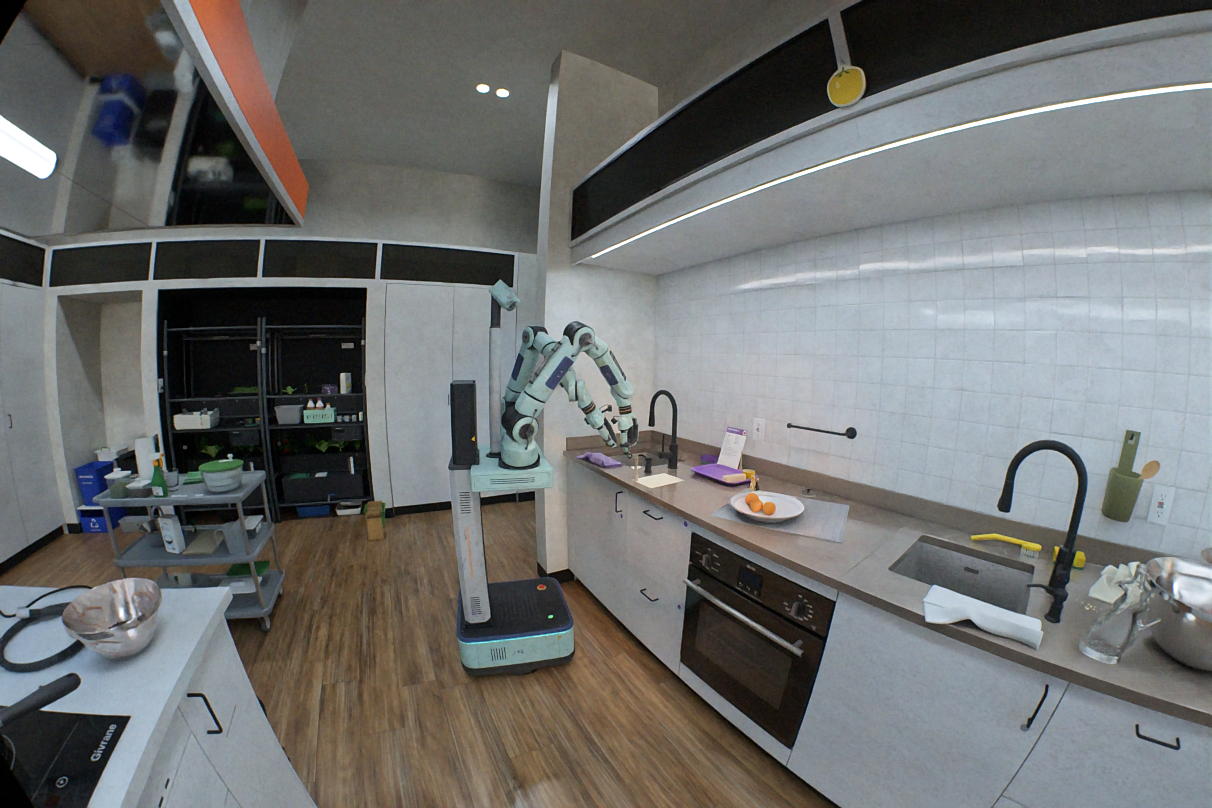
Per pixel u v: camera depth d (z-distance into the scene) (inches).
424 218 146.24
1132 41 8.76
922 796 23.17
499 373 64.03
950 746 22.58
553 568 94.20
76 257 54.26
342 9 53.72
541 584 76.74
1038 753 15.73
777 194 47.20
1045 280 32.86
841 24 28.98
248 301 111.21
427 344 129.46
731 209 54.21
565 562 95.94
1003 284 37.70
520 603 69.80
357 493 123.79
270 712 39.25
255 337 106.16
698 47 78.86
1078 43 12.09
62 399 56.42
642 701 56.91
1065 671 15.73
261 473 68.18
